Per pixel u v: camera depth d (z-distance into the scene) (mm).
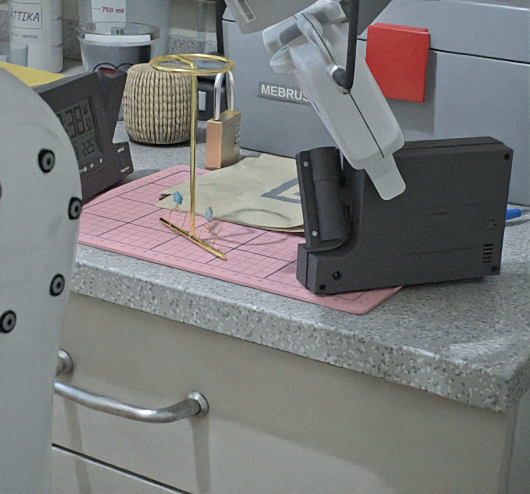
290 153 1159
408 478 808
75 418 959
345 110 701
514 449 781
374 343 766
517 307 823
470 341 766
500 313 812
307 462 849
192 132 885
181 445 908
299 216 951
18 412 330
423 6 1043
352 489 835
